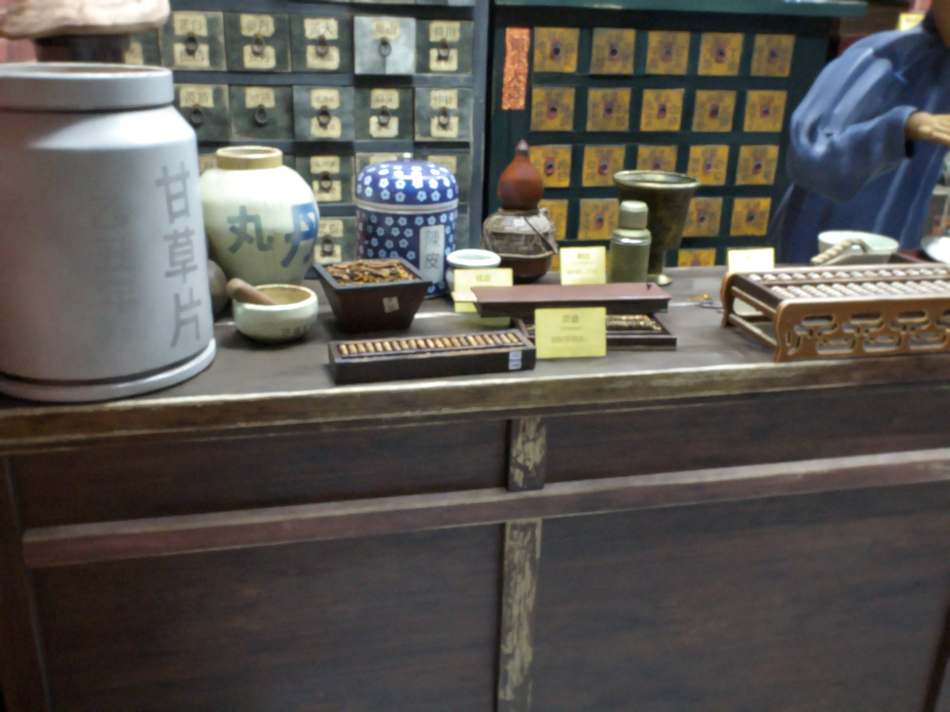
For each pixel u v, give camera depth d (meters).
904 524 1.552
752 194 2.724
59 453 1.170
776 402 1.401
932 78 1.991
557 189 2.579
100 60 1.348
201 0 2.197
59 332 1.083
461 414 1.245
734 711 1.619
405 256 1.547
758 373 1.323
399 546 1.337
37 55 1.345
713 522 1.456
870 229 2.197
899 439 1.483
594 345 1.327
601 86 2.502
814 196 2.212
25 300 1.071
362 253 1.585
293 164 2.388
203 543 1.232
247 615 1.320
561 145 2.529
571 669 1.497
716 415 1.384
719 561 1.488
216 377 1.216
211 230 1.431
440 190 1.532
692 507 1.435
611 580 1.450
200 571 1.277
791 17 2.556
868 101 2.007
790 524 1.494
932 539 1.580
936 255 1.866
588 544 1.415
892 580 1.593
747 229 2.757
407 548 1.342
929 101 2.015
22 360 1.100
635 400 1.294
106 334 1.099
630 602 1.475
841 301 1.315
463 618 1.410
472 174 2.507
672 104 2.563
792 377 1.340
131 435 1.149
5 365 1.114
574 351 1.323
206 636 1.317
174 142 1.107
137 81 1.065
